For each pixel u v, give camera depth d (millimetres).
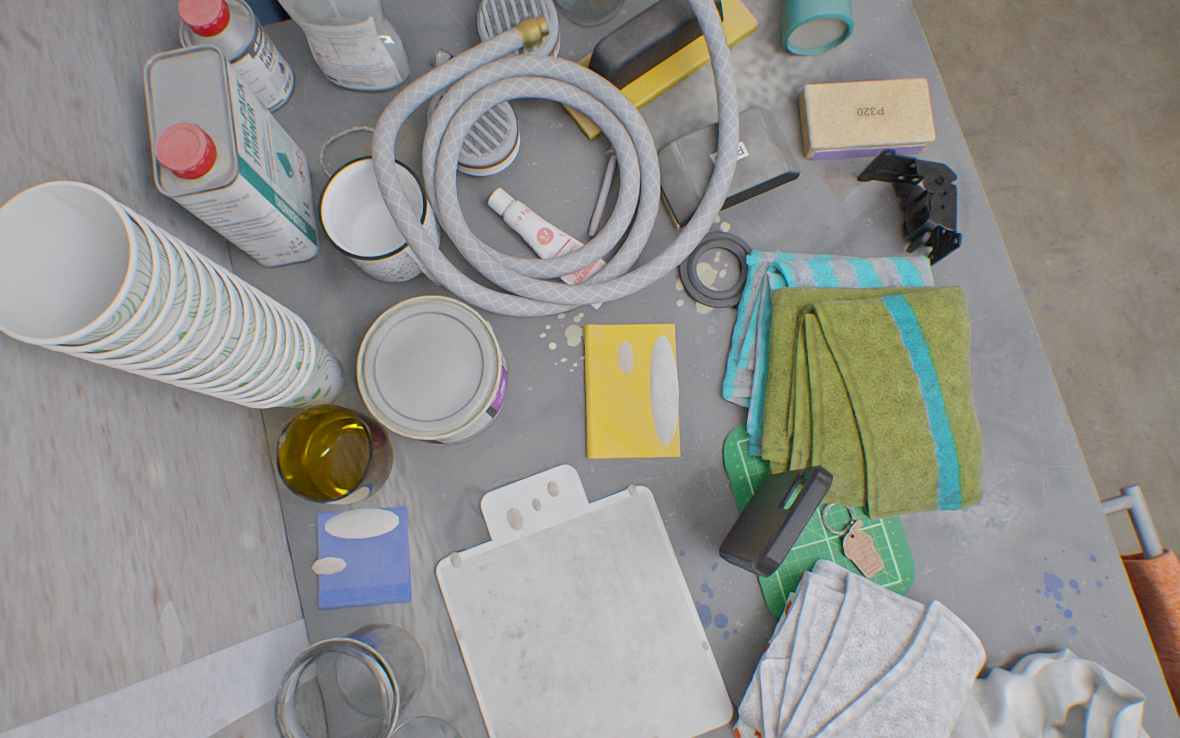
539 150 710
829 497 641
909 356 609
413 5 737
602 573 642
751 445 654
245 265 698
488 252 668
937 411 609
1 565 341
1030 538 644
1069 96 1667
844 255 688
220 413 600
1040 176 1639
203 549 519
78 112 508
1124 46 1684
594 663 630
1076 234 1616
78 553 394
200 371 450
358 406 675
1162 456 1537
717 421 666
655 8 664
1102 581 637
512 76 670
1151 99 1662
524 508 652
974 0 1709
